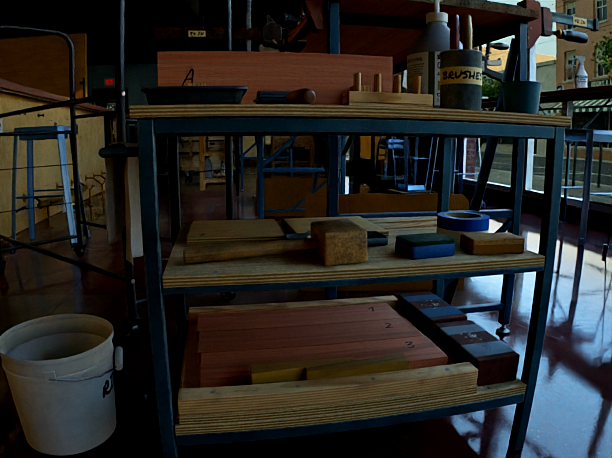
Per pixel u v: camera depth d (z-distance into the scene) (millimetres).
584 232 2757
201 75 919
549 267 817
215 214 4038
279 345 978
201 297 1910
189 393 769
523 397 863
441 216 952
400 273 765
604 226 3234
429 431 990
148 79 11975
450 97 791
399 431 997
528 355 859
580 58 3120
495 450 902
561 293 1883
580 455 847
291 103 760
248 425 771
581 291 1896
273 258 815
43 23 11233
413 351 939
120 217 870
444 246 812
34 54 6884
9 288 1961
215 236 942
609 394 1066
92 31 11501
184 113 663
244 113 677
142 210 682
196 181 7249
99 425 922
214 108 669
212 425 760
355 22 1397
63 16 8499
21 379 828
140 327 1587
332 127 706
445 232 944
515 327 1551
